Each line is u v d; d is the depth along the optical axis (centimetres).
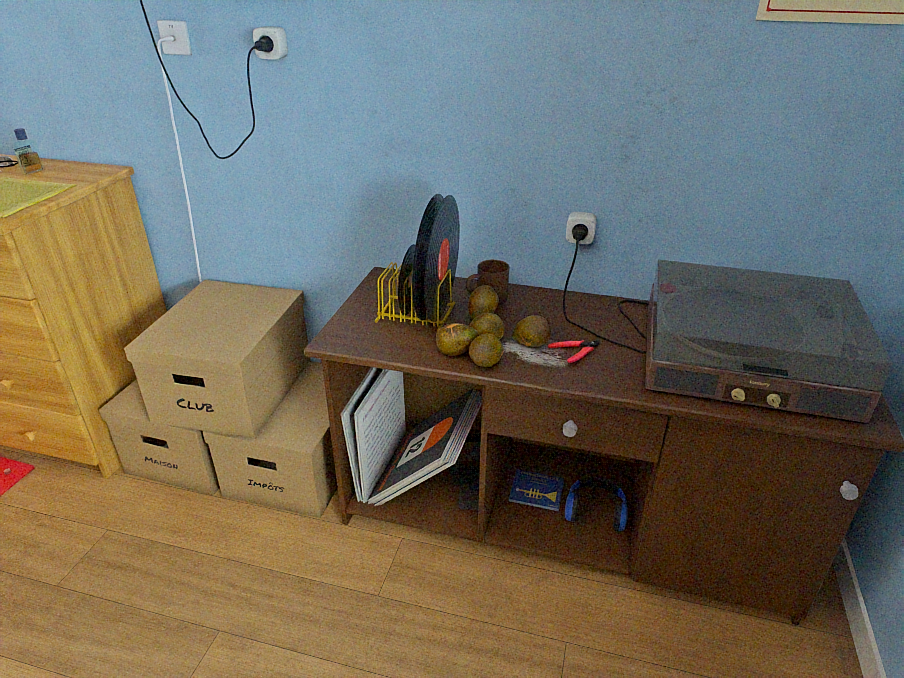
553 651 152.8
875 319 157.5
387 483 182.0
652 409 132.6
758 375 126.7
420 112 161.0
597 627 158.0
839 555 170.0
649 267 166.0
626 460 197.7
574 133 153.8
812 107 138.0
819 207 147.8
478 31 147.8
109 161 193.8
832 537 139.6
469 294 171.6
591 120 151.2
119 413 187.6
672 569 157.1
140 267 201.4
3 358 180.1
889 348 160.3
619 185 157.3
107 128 187.9
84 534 182.4
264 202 186.7
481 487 162.8
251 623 159.0
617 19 139.2
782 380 125.7
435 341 152.2
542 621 159.4
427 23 149.8
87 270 181.2
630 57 142.3
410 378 203.7
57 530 183.6
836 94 135.6
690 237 159.2
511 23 145.1
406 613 161.3
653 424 136.8
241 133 177.2
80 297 180.2
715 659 151.1
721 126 144.5
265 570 172.1
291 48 161.3
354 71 160.1
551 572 171.5
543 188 162.7
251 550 177.6
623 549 169.6
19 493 195.6
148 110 181.3
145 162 190.5
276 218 188.5
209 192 190.0
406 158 168.3
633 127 149.6
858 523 164.2
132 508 190.5
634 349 148.5
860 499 132.8
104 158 193.7
